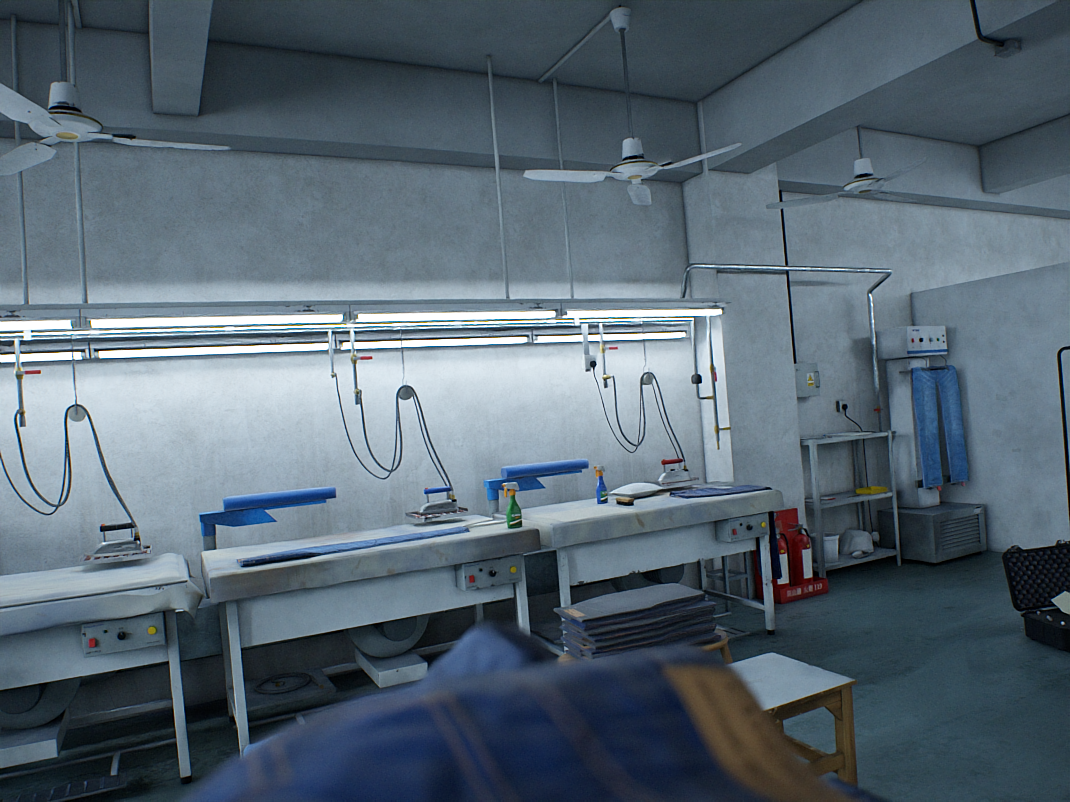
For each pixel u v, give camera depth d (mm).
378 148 4421
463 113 4606
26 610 2818
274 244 4332
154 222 4058
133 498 3965
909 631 4327
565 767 277
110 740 3609
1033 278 5700
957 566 5747
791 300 6046
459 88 4600
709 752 304
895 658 3915
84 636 2910
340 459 4450
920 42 3803
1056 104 5850
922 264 6768
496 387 4902
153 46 3185
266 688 3680
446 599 3701
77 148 3488
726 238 5395
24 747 2972
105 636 2942
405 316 4130
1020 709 3152
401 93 4438
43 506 3781
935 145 6545
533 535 3760
